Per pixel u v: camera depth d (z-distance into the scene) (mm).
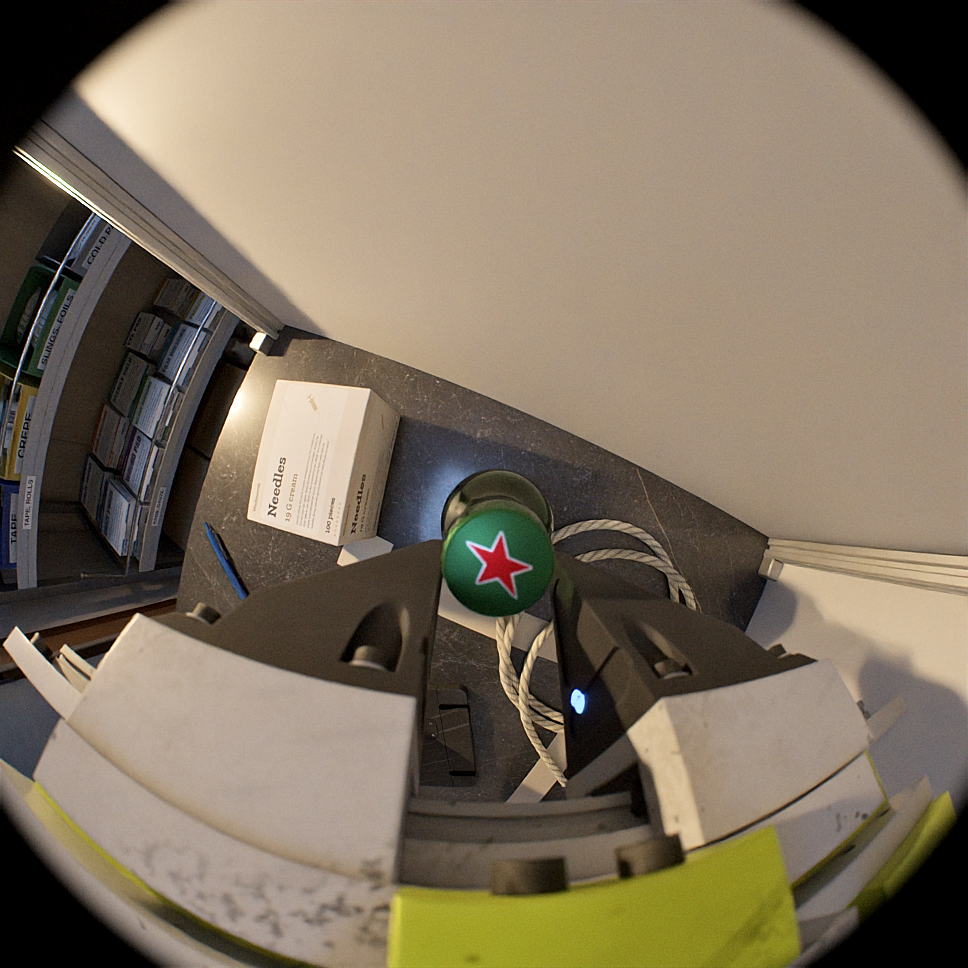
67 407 477
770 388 98
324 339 311
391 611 55
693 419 158
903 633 96
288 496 225
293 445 227
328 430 226
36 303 204
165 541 961
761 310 70
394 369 304
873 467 87
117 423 575
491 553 68
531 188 71
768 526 246
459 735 272
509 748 279
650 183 53
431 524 295
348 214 106
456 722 273
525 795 274
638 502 286
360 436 227
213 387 811
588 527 280
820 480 128
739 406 122
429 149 65
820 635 175
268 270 182
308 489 225
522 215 83
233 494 308
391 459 300
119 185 71
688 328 98
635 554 274
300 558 300
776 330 73
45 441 268
